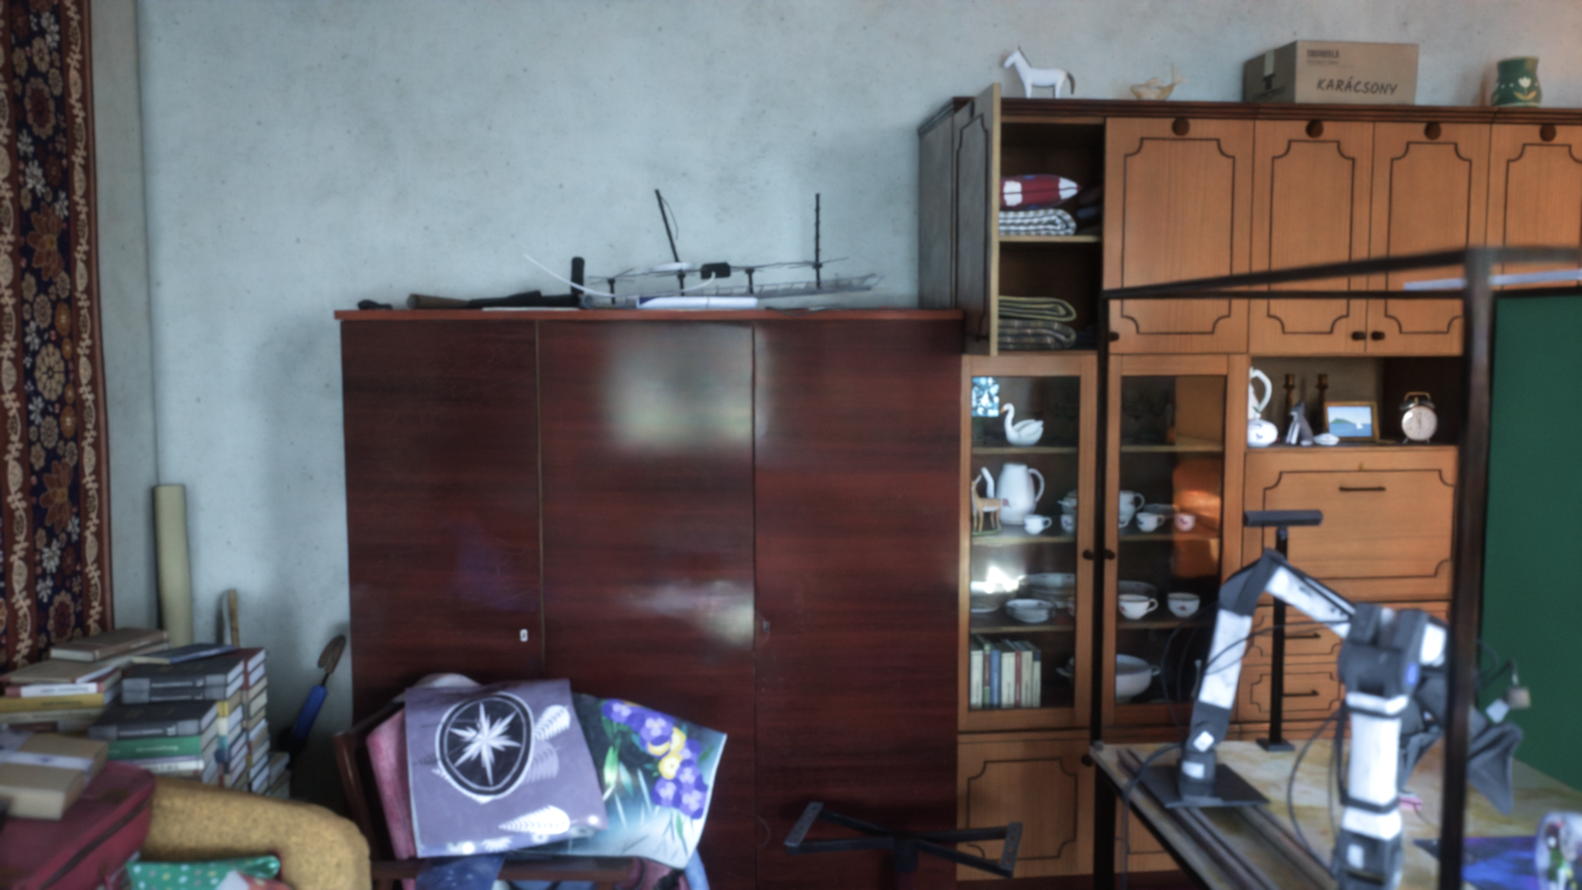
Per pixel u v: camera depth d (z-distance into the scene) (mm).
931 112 3687
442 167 3549
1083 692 3422
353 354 2987
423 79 3522
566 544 3083
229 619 3592
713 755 2588
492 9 3526
